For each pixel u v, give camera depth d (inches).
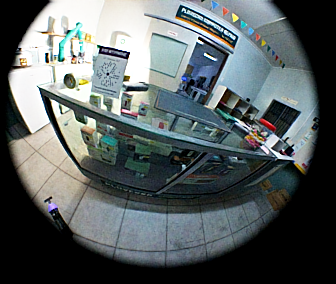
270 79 55.37
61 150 24.34
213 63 173.46
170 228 16.43
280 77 44.18
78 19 30.94
